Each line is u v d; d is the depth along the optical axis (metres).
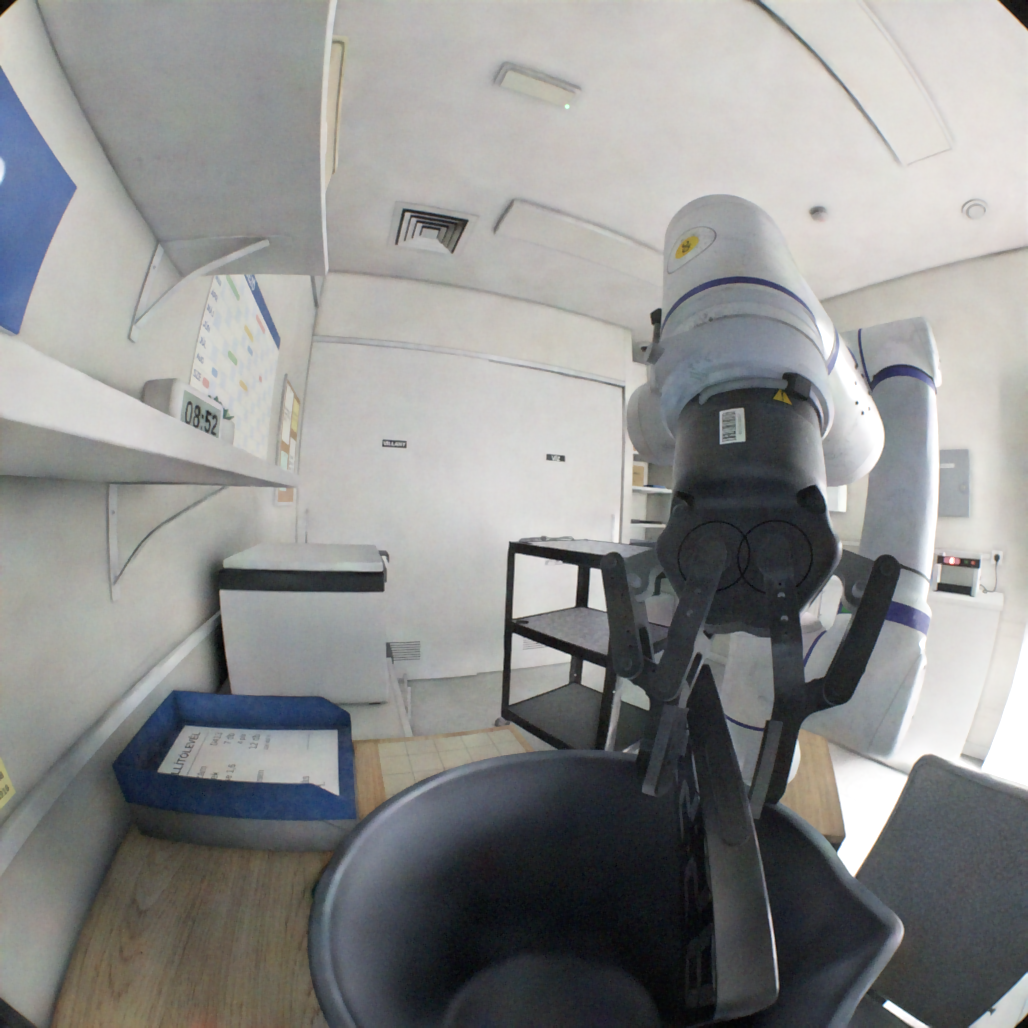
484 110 1.030
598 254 2.019
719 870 0.078
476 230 1.900
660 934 0.224
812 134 0.773
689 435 0.165
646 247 1.914
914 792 0.284
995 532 1.026
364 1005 0.090
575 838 0.286
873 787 1.078
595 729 1.711
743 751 0.506
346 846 0.174
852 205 1.055
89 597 0.345
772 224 0.186
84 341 0.285
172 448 0.161
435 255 2.155
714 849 0.085
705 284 0.170
